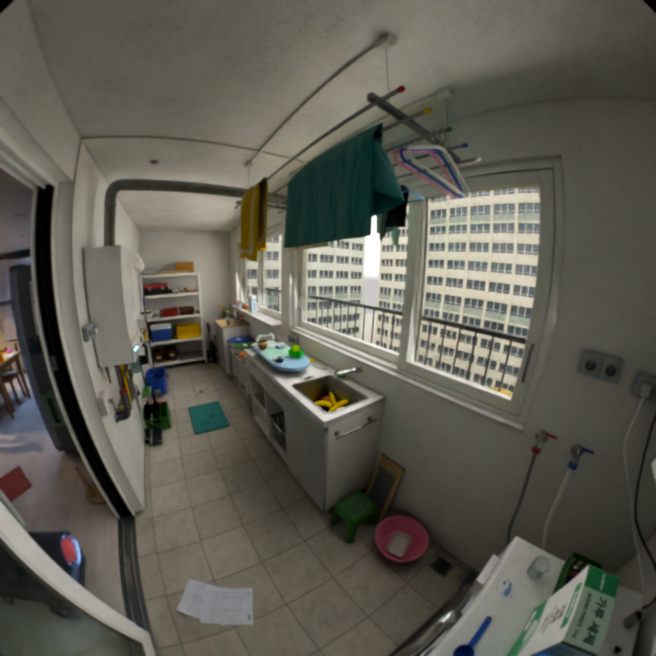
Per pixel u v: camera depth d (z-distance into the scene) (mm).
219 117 828
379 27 367
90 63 256
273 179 1710
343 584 929
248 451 1999
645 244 346
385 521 1253
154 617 543
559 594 199
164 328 3473
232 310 4316
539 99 467
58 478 1128
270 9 297
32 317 1114
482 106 639
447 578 893
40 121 272
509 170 702
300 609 778
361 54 493
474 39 326
